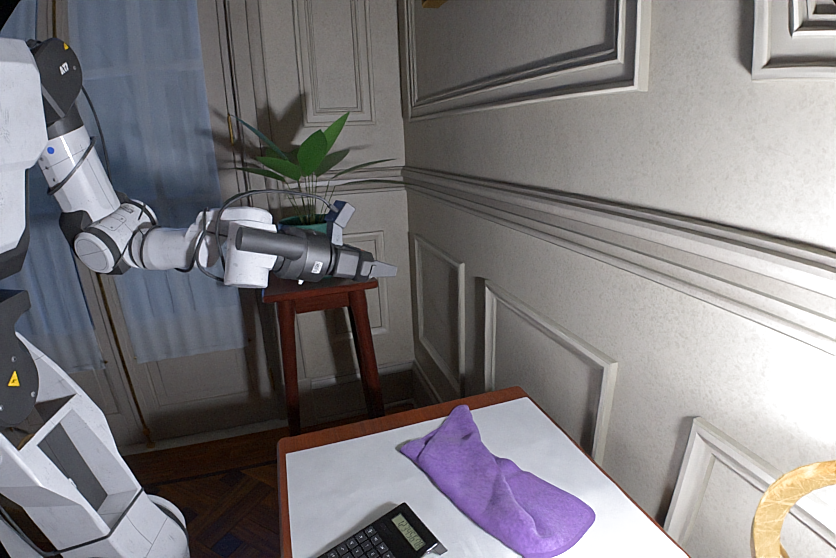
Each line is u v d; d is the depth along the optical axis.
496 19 0.870
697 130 0.478
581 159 0.690
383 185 1.663
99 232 0.631
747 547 0.464
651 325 0.595
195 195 1.498
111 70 1.288
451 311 1.395
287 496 0.625
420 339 1.768
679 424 0.563
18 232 0.443
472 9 0.963
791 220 0.388
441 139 1.272
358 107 1.552
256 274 0.635
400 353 1.934
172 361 1.666
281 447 0.732
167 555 0.573
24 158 0.432
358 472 0.671
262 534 1.316
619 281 0.646
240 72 1.382
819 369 0.376
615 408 0.691
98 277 1.460
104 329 1.541
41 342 1.472
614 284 0.658
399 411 1.941
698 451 0.521
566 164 0.729
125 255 0.666
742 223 0.442
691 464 0.531
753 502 0.456
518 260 0.933
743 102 0.416
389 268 0.782
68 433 0.540
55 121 0.555
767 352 0.431
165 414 1.718
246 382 1.801
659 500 0.611
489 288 1.057
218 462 1.639
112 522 0.521
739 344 0.464
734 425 0.479
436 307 1.544
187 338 1.658
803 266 0.361
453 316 1.383
